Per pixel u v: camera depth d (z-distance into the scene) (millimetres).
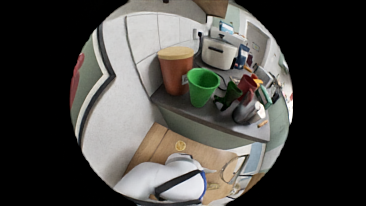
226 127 200
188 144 314
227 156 253
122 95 166
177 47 203
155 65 236
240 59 362
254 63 2074
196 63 423
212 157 264
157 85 295
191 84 170
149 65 211
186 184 52
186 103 257
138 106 244
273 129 528
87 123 56
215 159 255
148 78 232
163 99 268
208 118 222
